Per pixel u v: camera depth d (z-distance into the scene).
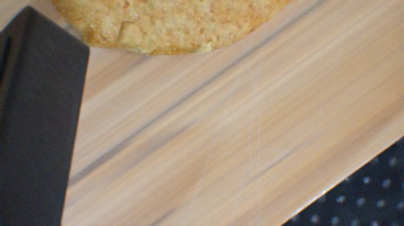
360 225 1.320
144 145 0.157
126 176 0.158
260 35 0.158
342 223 1.310
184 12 0.147
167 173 0.160
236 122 0.161
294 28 0.159
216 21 0.148
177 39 0.148
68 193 0.155
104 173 0.156
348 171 0.170
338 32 0.162
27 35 0.056
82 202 0.157
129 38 0.145
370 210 1.318
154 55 0.150
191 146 0.160
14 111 0.051
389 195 1.320
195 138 0.159
